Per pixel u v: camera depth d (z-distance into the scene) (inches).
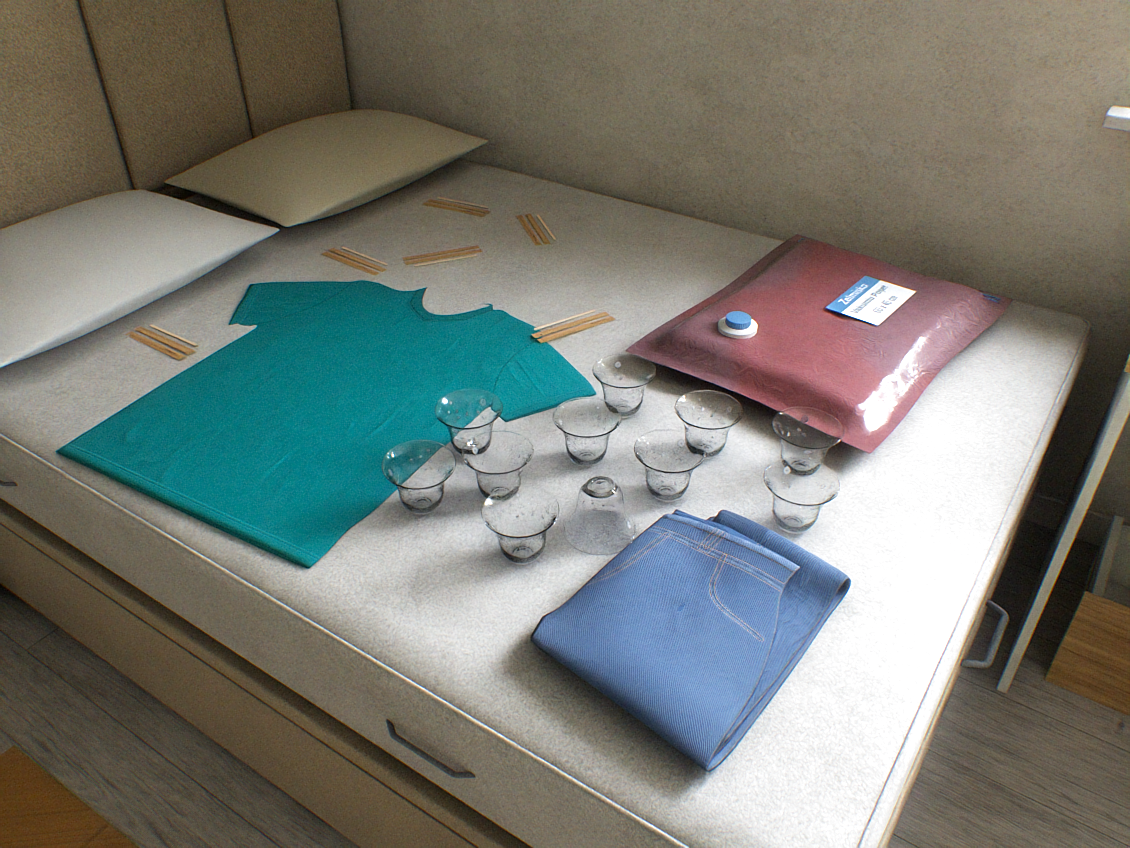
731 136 82.23
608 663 41.87
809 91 76.34
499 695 42.71
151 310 71.31
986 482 54.76
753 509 52.66
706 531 48.96
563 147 93.05
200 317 70.26
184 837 60.17
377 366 64.42
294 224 78.09
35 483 58.98
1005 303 68.67
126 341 67.54
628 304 71.82
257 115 95.02
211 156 92.12
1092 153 67.03
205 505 52.92
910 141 73.80
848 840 37.19
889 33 70.68
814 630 45.44
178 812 61.58
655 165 88.09
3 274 65.53
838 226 80.79
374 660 44.69
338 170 82.95
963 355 65.84
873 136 75.24
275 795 62.56
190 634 56.51
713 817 37.86
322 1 96.93
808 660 44.12
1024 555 80.67
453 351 65.96
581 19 84.79
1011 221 72.51
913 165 74.60
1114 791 62.55
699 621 44.48
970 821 60.86
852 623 45.96
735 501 53.21
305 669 49.12
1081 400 76.42
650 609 44.90
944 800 62.08
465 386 62.40
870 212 78.55
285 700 52.60
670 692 40.61
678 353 62.74
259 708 55.14
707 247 79.87
